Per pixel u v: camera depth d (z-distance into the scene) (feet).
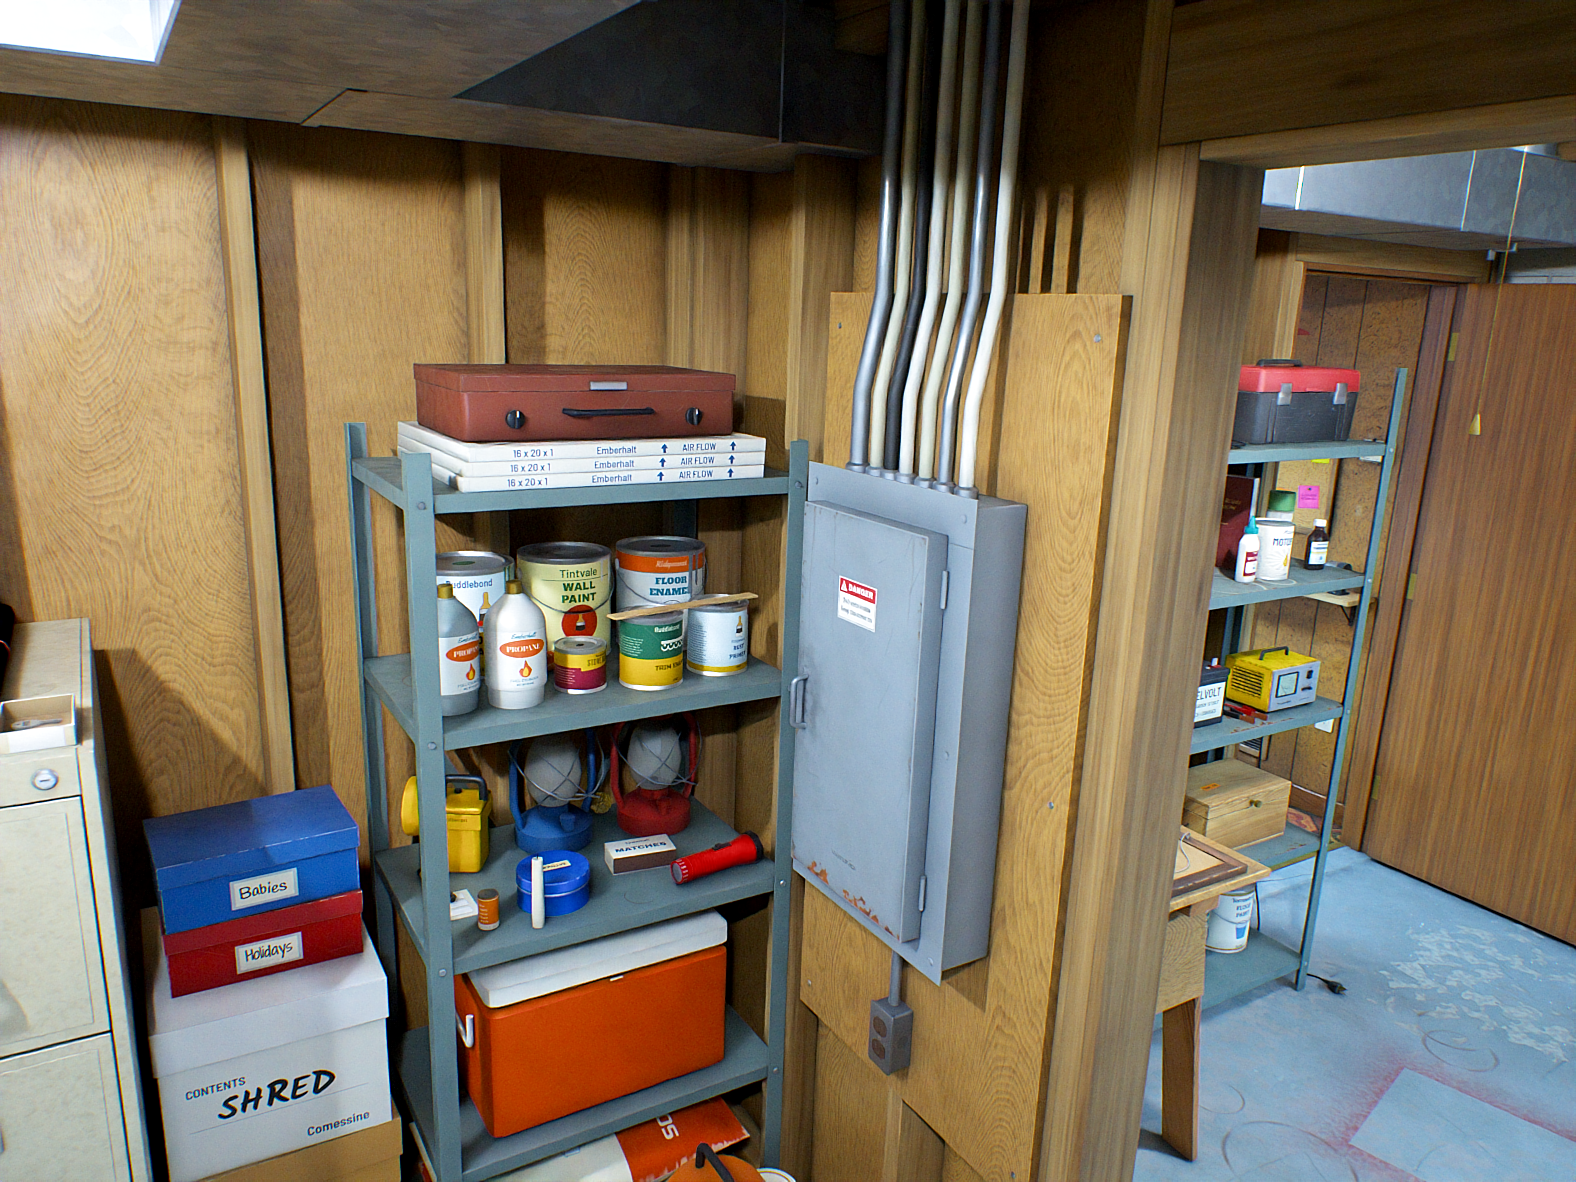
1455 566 12.067
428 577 5.303
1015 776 4.979
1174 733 4.602
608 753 7.671
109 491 6.137
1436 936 11.619
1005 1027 5.206
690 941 6.771
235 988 5.665
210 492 6.396
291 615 6.776
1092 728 4.639
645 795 7.365
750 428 7.481
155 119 5.860
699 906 6.578
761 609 7.594
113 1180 4.565
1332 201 7.975
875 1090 6.963
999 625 4.816
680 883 6.658
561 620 6.622
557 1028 6.422
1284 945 10.739
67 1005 4.325
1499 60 3.082
